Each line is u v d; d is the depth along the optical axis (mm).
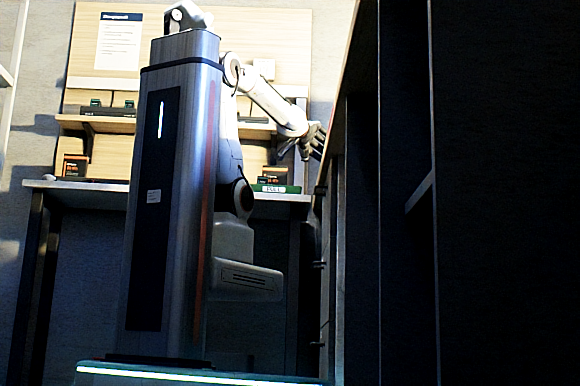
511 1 876
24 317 3035
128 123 3493
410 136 1300
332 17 3769
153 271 2079
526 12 870
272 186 3114
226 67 2383
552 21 864
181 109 2195
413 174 1279
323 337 2650
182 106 2196
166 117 2218
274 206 3187
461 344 763
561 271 778
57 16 3883
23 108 3738
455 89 847
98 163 3608
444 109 841
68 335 3379
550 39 858
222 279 2125
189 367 1964
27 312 3051
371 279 1876
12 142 3686
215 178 2180
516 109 835
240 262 2257
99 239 3505
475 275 783
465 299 776
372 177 1956
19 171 3637
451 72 854
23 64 3813
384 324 1207
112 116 3526
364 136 1992
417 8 1373
